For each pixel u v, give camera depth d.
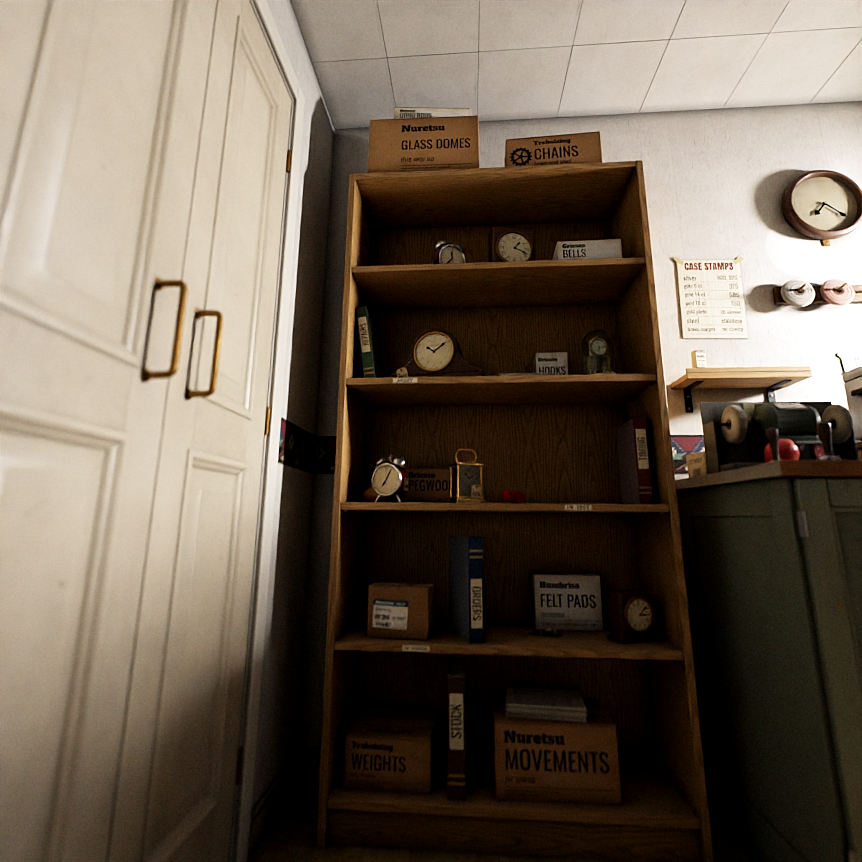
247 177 1.215
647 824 1.152
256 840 1.200
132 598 0.779
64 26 0.674
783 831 1.068
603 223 1.812
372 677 1.533
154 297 0.842
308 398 1.650
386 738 1.279
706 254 1.772
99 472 0.729
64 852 0.640
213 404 1.035
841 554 0.988
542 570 1.564
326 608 1.604
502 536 1.596
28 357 0.599
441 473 1.564
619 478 1.608
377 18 1.564
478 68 1.736
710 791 1.384
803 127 1.853
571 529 1.584
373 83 1.799
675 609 1.271
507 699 1.323
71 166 0.672
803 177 1.764
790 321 1.694
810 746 0.975
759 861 1.151
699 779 1.160
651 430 1.425
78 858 0.667
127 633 0.767
